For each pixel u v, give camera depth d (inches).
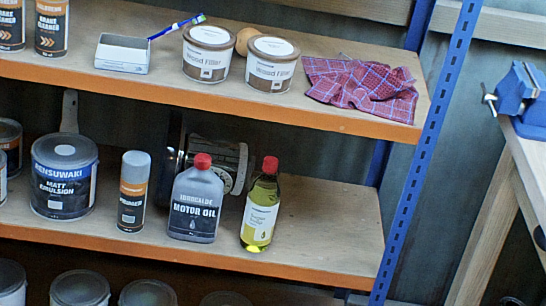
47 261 97.01
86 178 75.96
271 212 76.01
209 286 98.15
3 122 81.26
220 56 68.11
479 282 91.72
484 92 78.20
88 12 76.76
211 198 75.14
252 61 68.66
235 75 71.52
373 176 90.78
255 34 73.33
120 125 91.73
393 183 94.34
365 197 89.46
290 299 98.73
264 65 68.09
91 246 77.05
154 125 91.32
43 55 67.89
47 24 66.36
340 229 83.84
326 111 68.99
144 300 85.66
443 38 84.84
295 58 68.44
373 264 80.08
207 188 74.73
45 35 66.89
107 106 89.85
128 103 89.92
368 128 69.51
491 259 89.93
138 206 75.97
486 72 86.53
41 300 91.71
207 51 67.48
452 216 97.16
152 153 89.35
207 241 77.89
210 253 77.32
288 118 69.17
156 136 91.85
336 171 93.99
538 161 73.70
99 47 67.41
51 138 77.59
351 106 69.82
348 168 93.64
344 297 100.35
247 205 76.40
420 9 80.21
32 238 76.68
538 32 82.11
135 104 89.62
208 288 97.83
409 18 81.58
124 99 89.87
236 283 99.53
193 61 68.36
